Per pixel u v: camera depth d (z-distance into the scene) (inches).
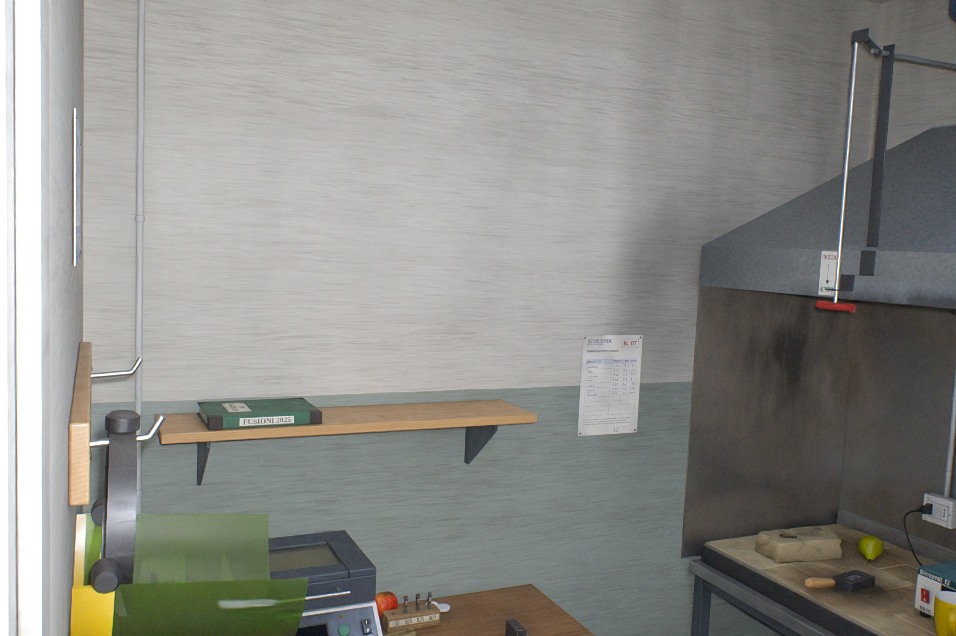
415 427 77.56
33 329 9.84
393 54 81.71
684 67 96.35
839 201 86.71
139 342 73.88
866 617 82.45
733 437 104.67
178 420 73.40
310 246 80.13
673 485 101.69
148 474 75.93
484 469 90.48
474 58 85.33
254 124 76.84
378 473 85.35
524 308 90.61
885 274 75.93
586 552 97.22
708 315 101.09
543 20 88.19
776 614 89.76
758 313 104.41
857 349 111.23
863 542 98.59
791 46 102.74
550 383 92.92
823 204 88.27
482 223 87.51
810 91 104.75
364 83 80.79
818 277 82.95
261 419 72.09
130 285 73.74
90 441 33.56
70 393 33.38
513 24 86.78
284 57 77.38
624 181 94.42
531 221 89.93
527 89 88.19
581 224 92.60
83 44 69.32
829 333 109.91
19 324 9.78
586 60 90.84
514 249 89.40
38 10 9.56
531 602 88.64
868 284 77.59
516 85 87.61
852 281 79.09
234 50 75.48
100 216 72.19
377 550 86.13
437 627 81.92
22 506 9.97
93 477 74.00
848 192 86.84
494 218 88.04
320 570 71.60
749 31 99.79
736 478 105.55
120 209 72.80
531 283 90.67
